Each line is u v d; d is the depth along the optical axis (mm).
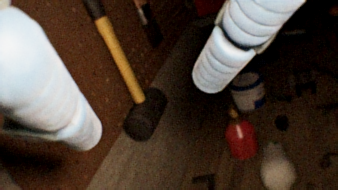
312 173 640
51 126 68
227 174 738
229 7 81
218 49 96
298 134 766
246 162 750
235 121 730
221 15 92
